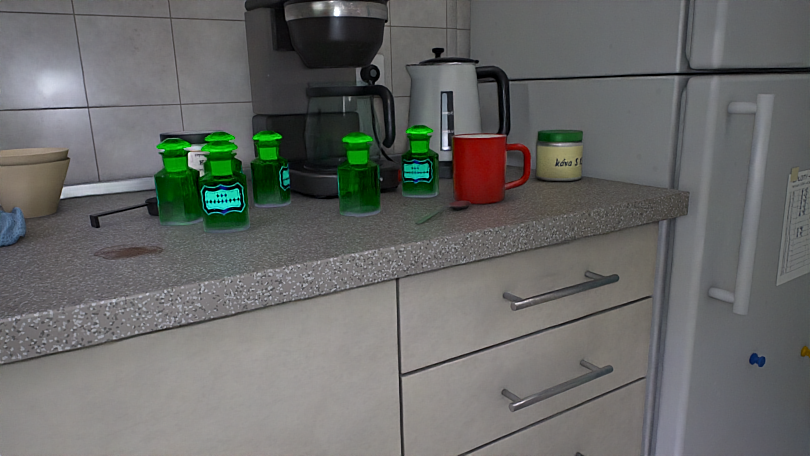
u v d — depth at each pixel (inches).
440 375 29.59
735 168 36.31
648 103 37.53
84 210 34.29
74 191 38.52
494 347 31.33
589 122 41.86
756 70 39.97
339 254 23.70
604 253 34.59
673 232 37.85
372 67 47.40
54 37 36.79
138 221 30.91
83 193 38.82
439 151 42.58
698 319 37.39
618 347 37.11
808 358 47.33
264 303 22.06
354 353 26.57
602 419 37.68
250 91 43.86
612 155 40.55
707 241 36.21
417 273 25.62
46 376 20.05
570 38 42.25
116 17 38.36
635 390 39.03
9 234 26.69
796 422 48.49
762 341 42.57
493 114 50.80
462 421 31.03
